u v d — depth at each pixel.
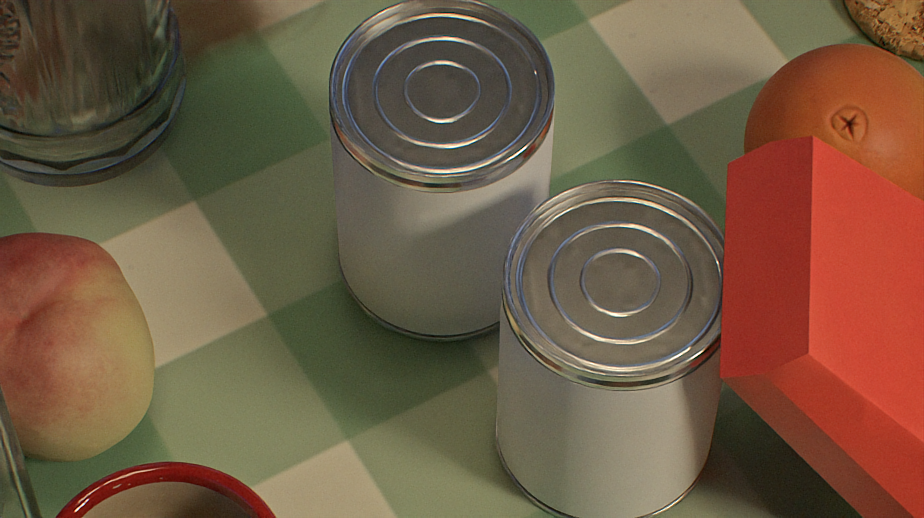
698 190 1.014
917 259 0.885
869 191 0.873
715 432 0.962
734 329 0.844
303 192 1.011
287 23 1.051
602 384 0.851
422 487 0.949
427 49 0.913
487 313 0.969
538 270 0.869
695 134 1.027
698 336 0.857
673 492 0.936
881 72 0.948
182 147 1.021
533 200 0.925
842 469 0.873
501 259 0.940
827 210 0.850
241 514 0.823
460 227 0.910
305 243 1.000
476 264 0.935
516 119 0.899
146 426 0.960
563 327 0.859
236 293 0.989
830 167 0.859
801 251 0.838
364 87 0.905
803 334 0.824
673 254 0.873
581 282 0.867
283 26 1.050
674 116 1.031
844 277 0.847
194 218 1.005
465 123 0.898
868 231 0.866
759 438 0.961
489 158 0.890
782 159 0.860
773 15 1.056
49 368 0.894
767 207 0.856
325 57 1.043
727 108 1.034
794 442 0.867
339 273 0.994
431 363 0.975
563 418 0.879
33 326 0.899
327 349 0.977
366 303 0.979
